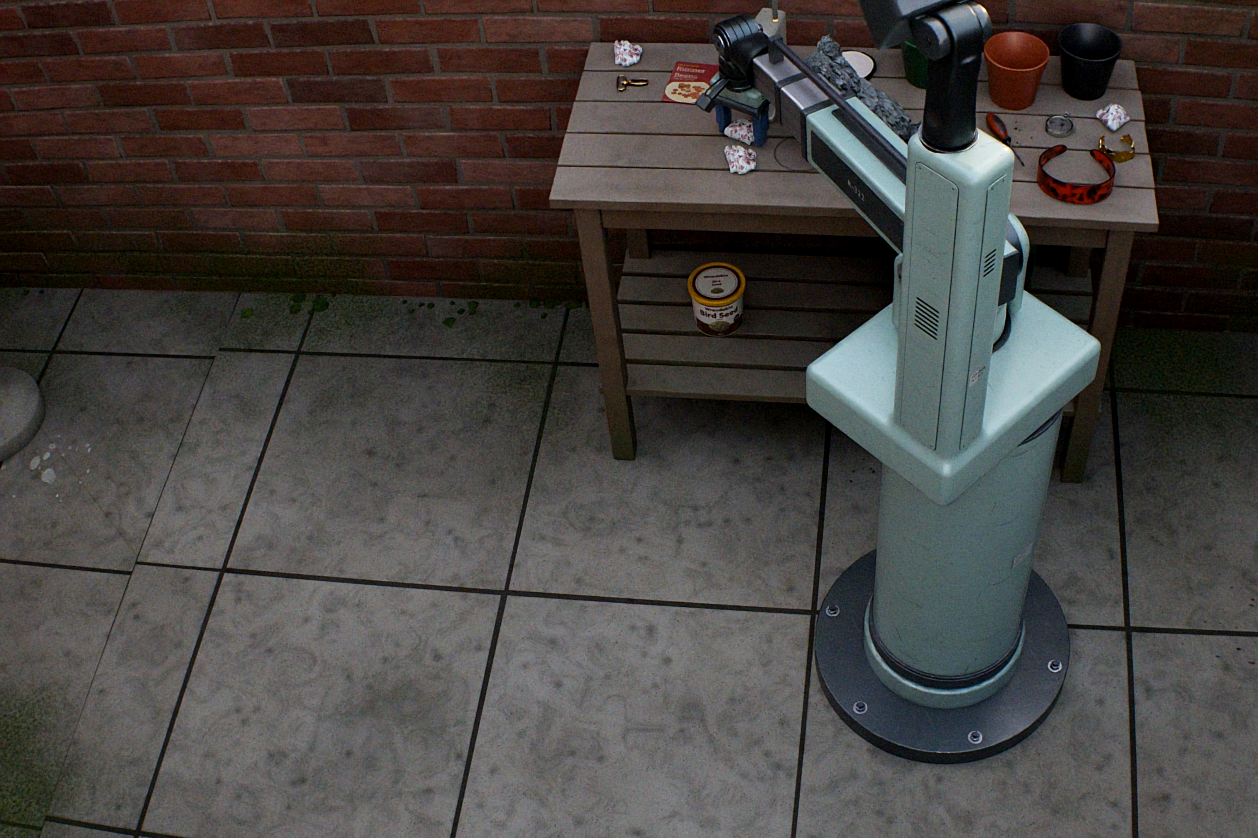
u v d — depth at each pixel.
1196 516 3.015
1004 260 2.063
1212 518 3.008
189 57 3.113
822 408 2.232
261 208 3.446
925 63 2.705
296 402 3.431
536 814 2.747
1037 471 2.280
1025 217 2.535
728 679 2.889
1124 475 3.098
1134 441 3.150
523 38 2.973
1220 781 2.646
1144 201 2.534
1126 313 3.322
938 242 1.792
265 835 2.759
